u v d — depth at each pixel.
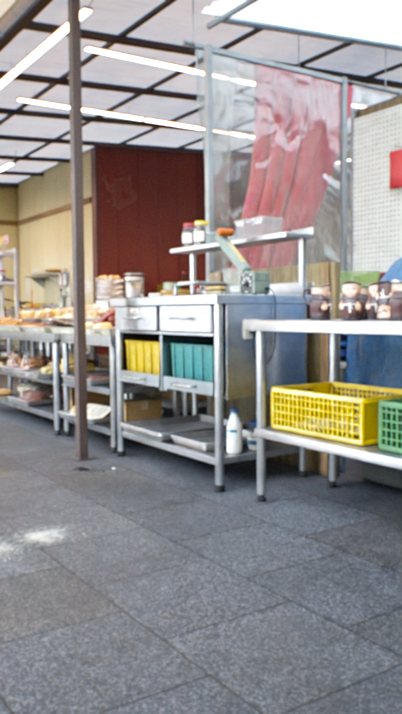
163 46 5.156
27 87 6.172
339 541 2.395
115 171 8.932
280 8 4.014
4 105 6.699
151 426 3.898
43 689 1.466
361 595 1.938
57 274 9.584
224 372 3.107
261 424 2.884
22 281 11.117
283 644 1.656
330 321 2.476
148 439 3.589
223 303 3.009
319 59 5.854
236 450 3.187
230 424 3.189
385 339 3.052
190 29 5.018
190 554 2.280
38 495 3.038
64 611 1.851
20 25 4.295
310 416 2.694
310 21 4.250
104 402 4.882
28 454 3.926
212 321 3.048
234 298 3.038
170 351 3.450
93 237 8.897
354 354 3.203
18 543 2.404
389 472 3.114
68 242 9.560
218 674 1.521
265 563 2.192
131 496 3.009
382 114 4.309
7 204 11.060
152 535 2.479
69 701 1.420
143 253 9.206
